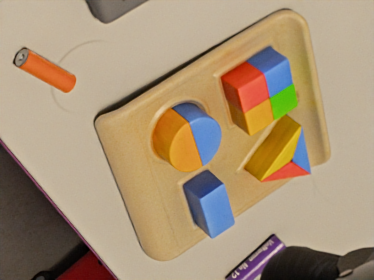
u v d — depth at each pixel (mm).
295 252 184
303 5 783
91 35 717
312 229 954
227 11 755
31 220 1923
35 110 735
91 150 780
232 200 858
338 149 902
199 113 756
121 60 741
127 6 691
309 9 788
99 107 758
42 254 1987
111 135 759
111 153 776
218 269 929
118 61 740
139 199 808
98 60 732
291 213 926
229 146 820
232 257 927
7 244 1933
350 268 175
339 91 857
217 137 771
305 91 821
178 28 745
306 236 956
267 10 770
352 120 887
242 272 927
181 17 740
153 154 781
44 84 725
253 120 781
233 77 767
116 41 729
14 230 1920
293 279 180
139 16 724
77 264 1939
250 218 906
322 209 942
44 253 1988
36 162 764
